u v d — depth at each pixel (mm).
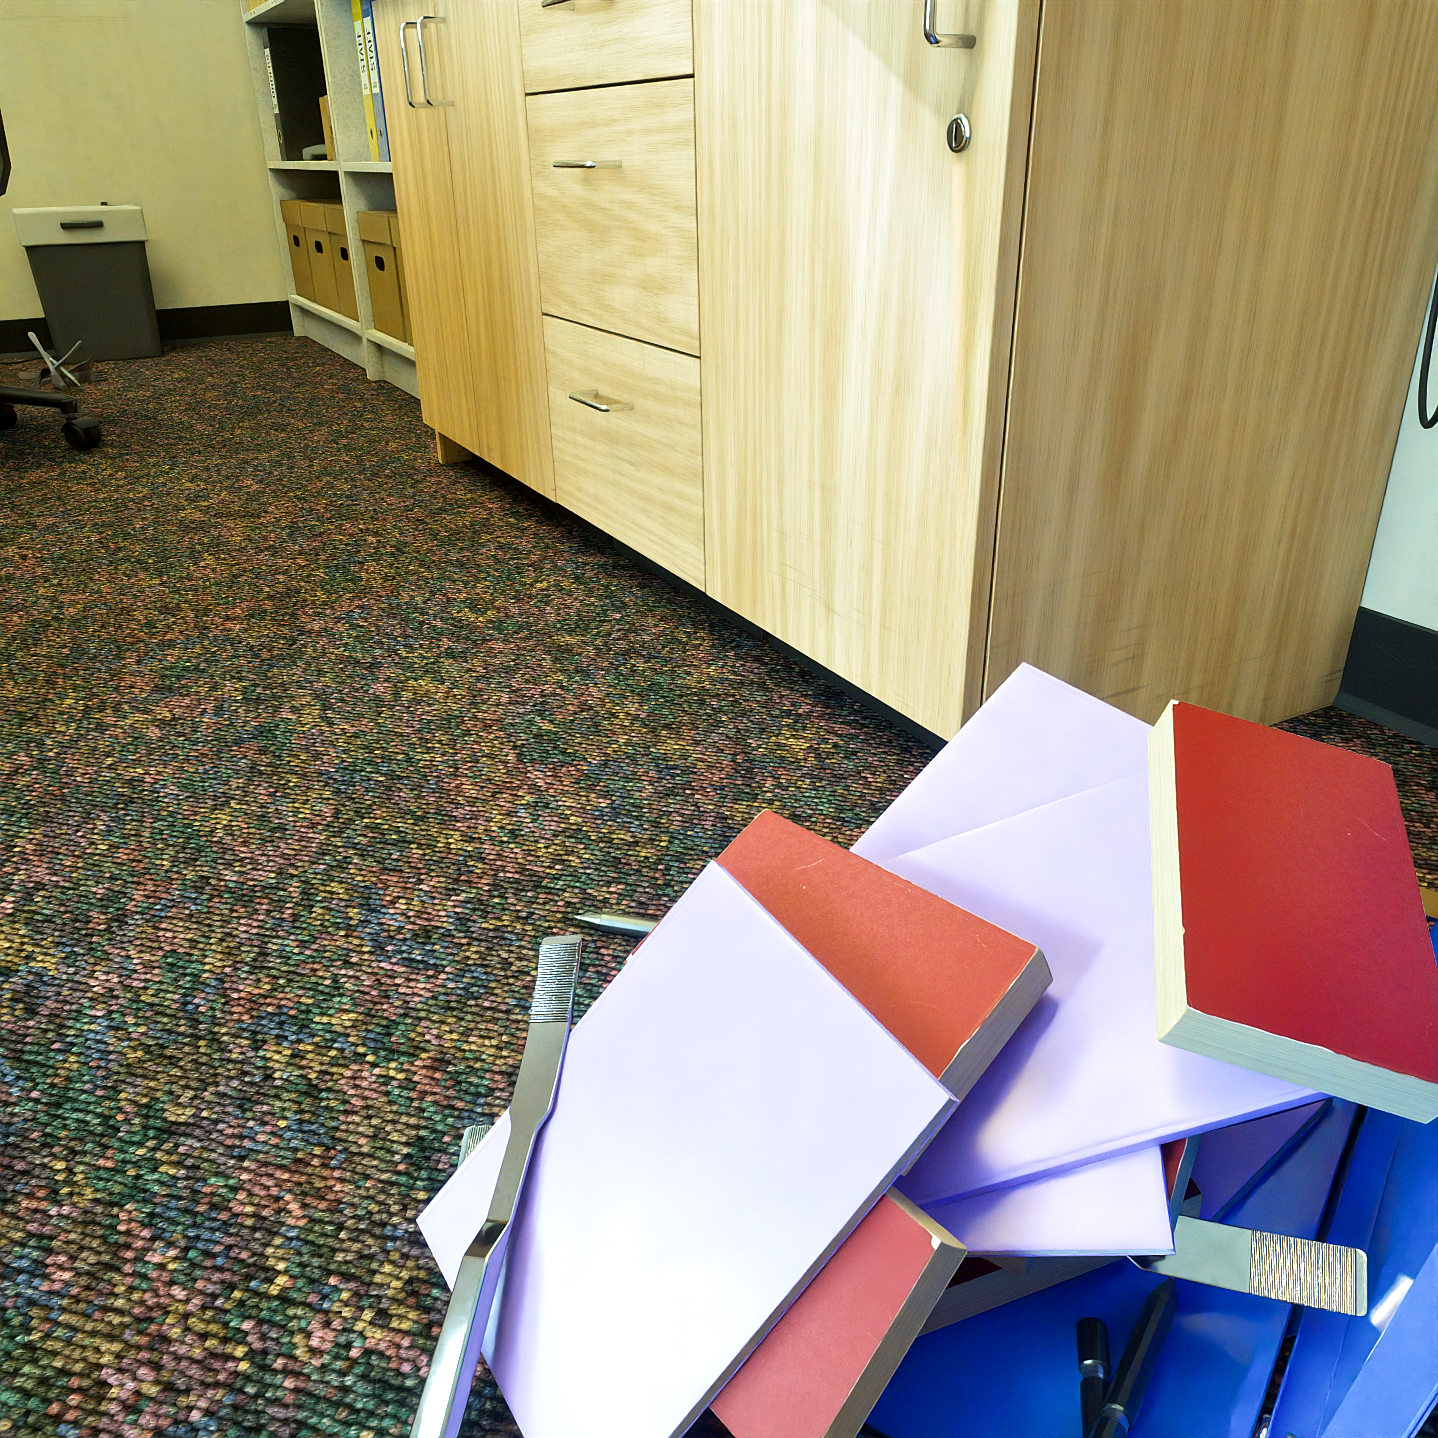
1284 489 1007
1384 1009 473
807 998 521
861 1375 452
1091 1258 575
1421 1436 510
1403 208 949
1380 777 567
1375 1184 589
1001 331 804
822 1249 468
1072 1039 527
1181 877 501
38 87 3128
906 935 549
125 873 927
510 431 1696
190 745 1126
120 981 806
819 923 573
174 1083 716
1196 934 482
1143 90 785
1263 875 510
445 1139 672
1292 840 528
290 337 3597
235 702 1212
